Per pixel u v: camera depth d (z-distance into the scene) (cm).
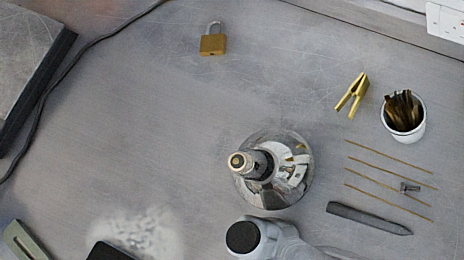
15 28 80.7
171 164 78.1
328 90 81.3
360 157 78.0
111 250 73.4
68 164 78.3
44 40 79.9
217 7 86.1
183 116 80.4
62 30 81.4
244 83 81.9
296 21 85.0
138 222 75.5
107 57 83.7
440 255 73.6
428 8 64.5
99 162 78.4
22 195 77.0
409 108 66.7
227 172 77.6
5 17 81.3
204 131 79.6
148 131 79.8
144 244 74.5
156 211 76.0
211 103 81.0
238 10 85.9
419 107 74.9
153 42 84.4
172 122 80.1
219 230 75.0
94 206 76.3
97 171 77.9
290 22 85.0
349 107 77.0
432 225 74.8
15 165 78.1
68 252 74.3
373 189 76.6
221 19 85.4
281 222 70.1
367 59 82.8
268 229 63.3
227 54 83.5
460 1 64.4
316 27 84.7
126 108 81.0
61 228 75.4
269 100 81.0
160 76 82.5
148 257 73.9
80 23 85.7
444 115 79.8
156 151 78.8
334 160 78.0
